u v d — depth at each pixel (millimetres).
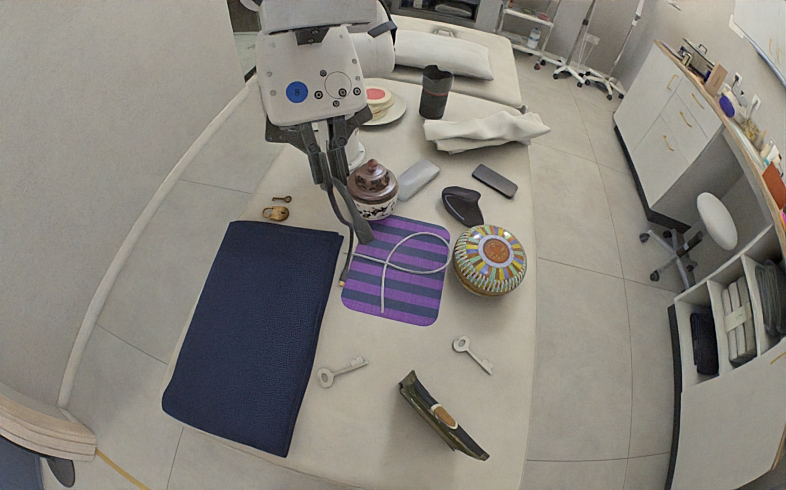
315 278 572
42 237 722
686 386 944
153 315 1118
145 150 1218
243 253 591
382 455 440
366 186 603
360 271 608
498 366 527
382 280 597
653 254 1463
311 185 716
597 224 1539
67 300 883
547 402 1050
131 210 1221
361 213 641
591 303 1284
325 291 578
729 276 906
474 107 939
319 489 857
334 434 453
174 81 1253
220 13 1357
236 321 519
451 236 666
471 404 488
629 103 1787
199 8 1185
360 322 556
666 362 1125
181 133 1440
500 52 1223
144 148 1207
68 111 712
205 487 800
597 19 2128
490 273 537
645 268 1408
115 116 971
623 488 825
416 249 642
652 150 1518
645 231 1550
